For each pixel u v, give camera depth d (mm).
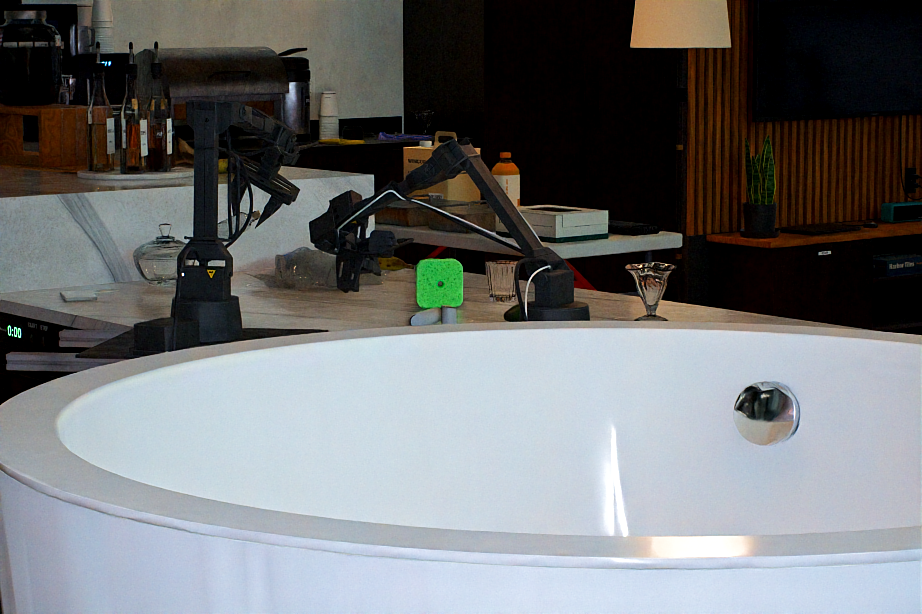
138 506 2224
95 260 5517
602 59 10844
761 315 4938
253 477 3188
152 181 5807
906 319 10099
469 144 4295
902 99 10190
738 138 9744
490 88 10445
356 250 4493
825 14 9833
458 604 2049
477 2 10409
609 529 3400
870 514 3273
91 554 2273
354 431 3304
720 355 3381
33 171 6160
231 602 2148
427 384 3360
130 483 2330
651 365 3401
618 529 3399
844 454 3300
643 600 2021
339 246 4421
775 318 4891
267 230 5814
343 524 2144
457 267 5063
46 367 4229
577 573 2021
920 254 10328
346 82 10685
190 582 2174
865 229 9849
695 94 9564
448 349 3372
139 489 2301
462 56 10525
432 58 10698
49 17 9031
